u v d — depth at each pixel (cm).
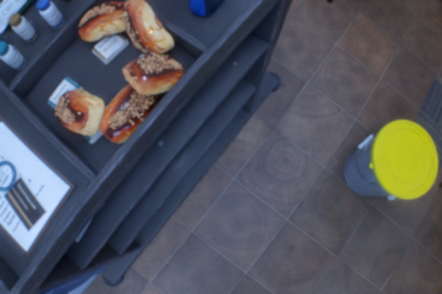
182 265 137.0
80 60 52.5
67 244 45.6
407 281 133.0
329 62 159.6
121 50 52.6
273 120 152.3
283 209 142.6
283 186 145.0
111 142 49.0
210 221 141.6
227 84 75.2
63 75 51.8
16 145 48.4
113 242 95.5
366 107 153.8
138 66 42.1
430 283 132.0
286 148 149.1
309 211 142.3
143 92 43.1
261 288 134.4
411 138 111.9
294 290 133.9
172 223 141.4
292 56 160.3
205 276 135.9
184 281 135.4
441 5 171.7
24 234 45.0
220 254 138.2
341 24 165.4
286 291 133.9
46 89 51.3
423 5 170.9
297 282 134.8
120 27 48.9
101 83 51.4
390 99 154.9
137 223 96.9
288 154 148.5
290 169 146.8
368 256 136.8
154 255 138.1
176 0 55.1
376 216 141.1
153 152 71.5
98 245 66.7
